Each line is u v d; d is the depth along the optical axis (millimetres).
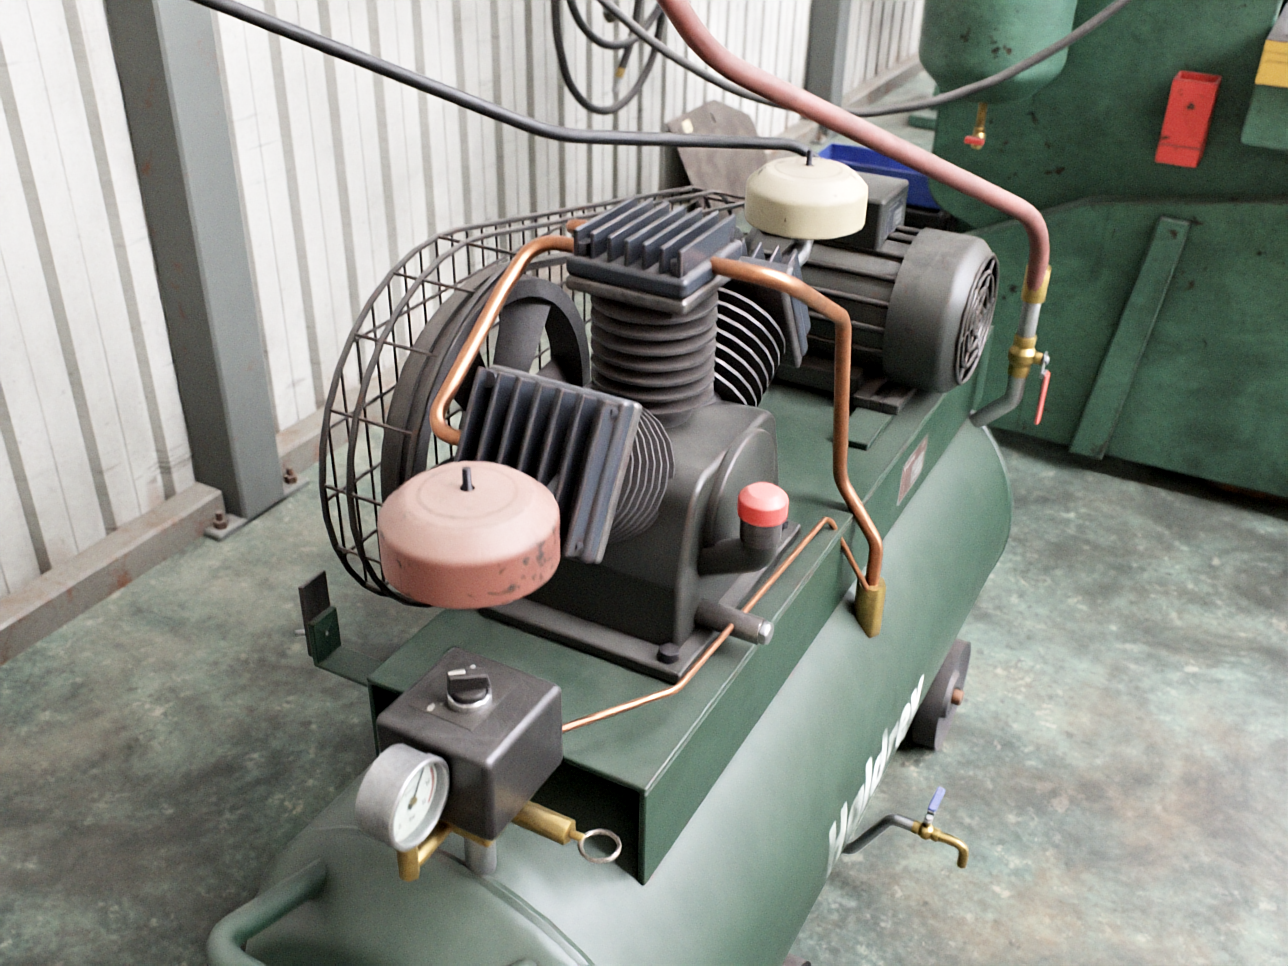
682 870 966
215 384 1992
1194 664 1857
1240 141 1905
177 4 1719
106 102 1778
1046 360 1508
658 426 965
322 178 2212
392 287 2497
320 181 2210
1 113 1660
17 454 1808
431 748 787
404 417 982
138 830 1539
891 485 1311
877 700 1241
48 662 1807
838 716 1175
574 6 2476
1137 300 2121
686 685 981
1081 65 2063
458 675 803
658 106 3254
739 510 943
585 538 856
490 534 736
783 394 1413
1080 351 2231
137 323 1940
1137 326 2141
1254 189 2024
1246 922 1454
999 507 1586
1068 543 2127
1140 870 1518
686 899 957
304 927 913
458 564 729
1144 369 2191
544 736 829
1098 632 1918
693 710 957
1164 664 1855
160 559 2021
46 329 1790
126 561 1957
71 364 1855
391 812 740
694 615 1011
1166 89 2019
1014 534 2148
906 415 1375
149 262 1922
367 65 1036
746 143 1249
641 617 999
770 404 1391
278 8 2017
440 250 2579
